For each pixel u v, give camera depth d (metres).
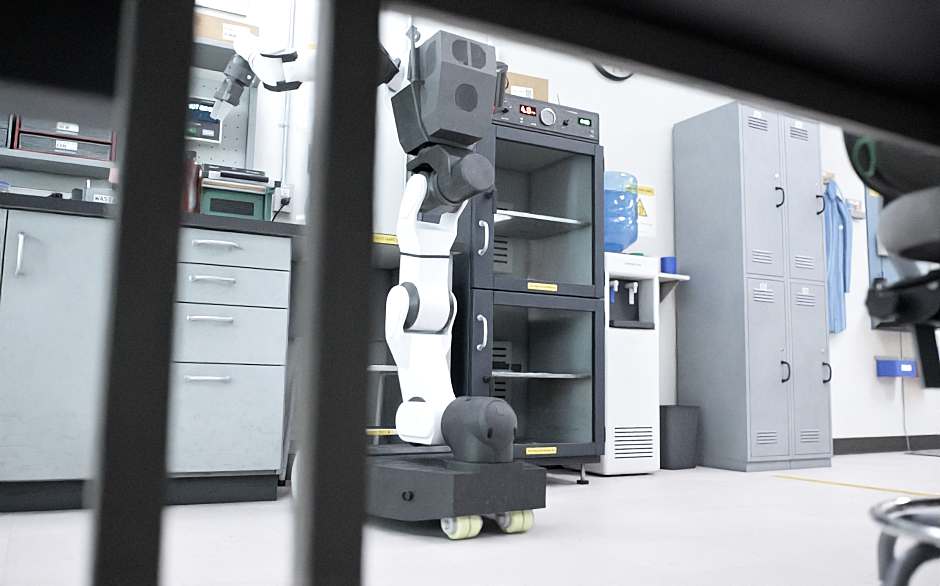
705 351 3.907
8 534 1.888
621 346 3.450
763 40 0.874
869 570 1.684
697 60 0.867
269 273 2.542
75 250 2.279
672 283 4.009
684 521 2.289
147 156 0.573
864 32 0.846
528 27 0.763
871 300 1.269
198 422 2.392
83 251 2.289
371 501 2.095
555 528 2.152
